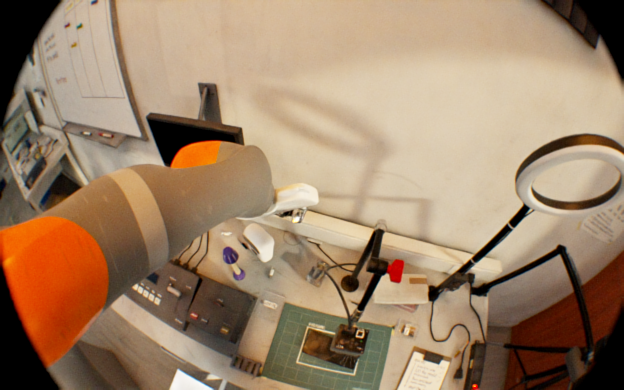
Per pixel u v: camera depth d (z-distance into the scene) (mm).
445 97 455
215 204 307
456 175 592
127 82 620
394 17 366
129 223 201
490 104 424
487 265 751
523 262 762
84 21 401
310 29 429
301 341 659
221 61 529
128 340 1093
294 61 494
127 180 222
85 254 134
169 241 255
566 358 215
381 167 651
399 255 810
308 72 507
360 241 808
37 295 67
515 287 914
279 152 714
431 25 354
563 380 496
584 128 325
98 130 871
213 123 550
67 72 610
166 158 684
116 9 403
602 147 137
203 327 581
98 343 989
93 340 986
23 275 59
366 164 659
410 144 572
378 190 717
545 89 332
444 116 488
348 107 549
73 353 124
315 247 865
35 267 74
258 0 395
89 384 110
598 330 434
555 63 276
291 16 414
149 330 600
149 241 224
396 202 731
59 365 90
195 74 572
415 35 381
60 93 742
